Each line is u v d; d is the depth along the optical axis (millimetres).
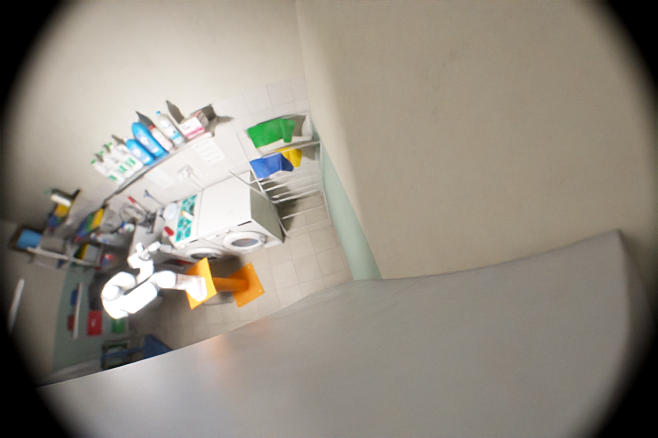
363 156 409
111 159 407
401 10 88
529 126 53
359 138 391
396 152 257
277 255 1762
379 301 231
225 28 352
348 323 171
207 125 711
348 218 886
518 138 66
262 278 1628
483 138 98
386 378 50
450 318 79
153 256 950
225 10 274
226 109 768
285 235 1881
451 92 108
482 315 59
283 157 781
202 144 888
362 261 852
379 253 524
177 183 1039
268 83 740
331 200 1396
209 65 478
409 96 168
